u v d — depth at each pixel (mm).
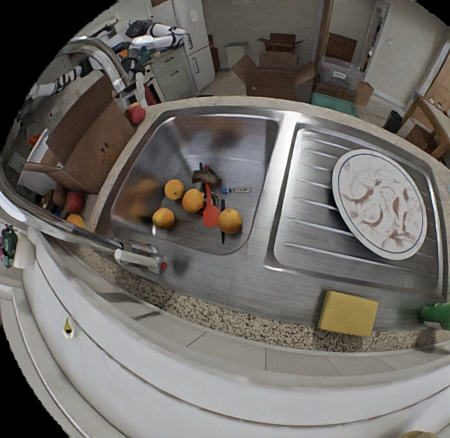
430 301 246
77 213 310
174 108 406
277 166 324
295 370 168
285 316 250
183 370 86
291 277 268
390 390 76
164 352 90
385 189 313
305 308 254
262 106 389
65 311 87
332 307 225
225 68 2114
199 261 274
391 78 1471
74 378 59
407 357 189
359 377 96
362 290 260
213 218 479
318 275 271
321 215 304
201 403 78
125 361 83
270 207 300
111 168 344
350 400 78
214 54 1684
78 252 278
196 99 414
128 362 83
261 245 282
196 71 1435
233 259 276
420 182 336
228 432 70
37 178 188
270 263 274
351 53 1858
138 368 83
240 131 427
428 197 324
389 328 237
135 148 355
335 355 229
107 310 99
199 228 477
